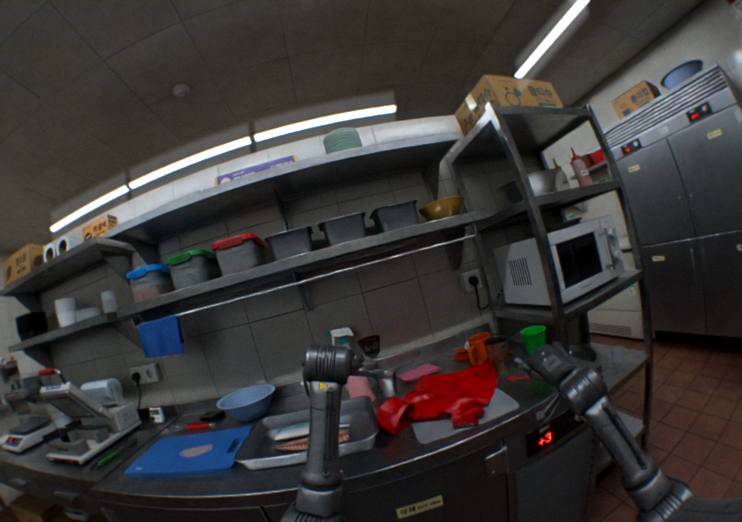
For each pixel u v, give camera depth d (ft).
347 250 2.908
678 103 2.783
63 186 4.517
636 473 0.794
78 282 3.434
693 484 1.247
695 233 3.313
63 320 2.765
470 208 3.891
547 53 4.817
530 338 2.367
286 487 1.571
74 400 2.083
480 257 3.864
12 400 3.953
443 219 3.012
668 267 4.224
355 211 3.879
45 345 3.213
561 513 1.703
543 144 3.929
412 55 4.827
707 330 3.131
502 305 3.901
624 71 4.913
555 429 1.712
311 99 5.677
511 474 1.679
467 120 3.552
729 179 2.127
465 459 1.663
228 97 4.701
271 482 1.649
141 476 1.702
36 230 5.303
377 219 3.296
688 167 3.078
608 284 2.748
